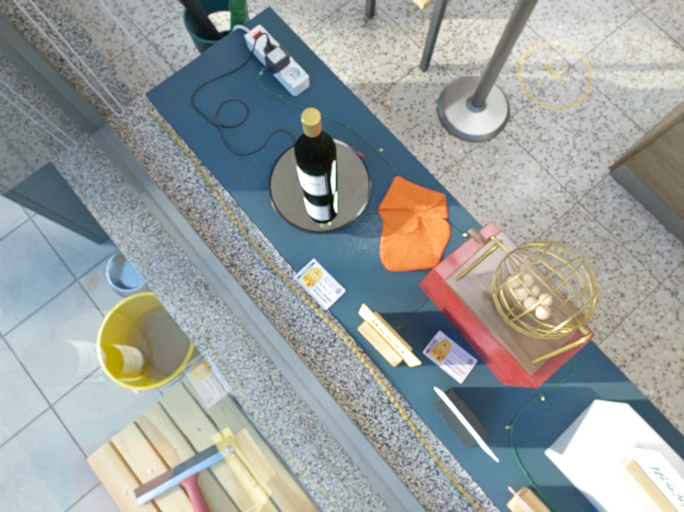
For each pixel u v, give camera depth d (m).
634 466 0.918
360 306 1.146
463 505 1.048
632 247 1.724
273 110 1.263
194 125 1.251
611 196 1.768
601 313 1.669
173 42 1.902
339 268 1.167
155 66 1.876
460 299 0.944
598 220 1.746
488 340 0.976
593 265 1.708
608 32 1.929
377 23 1.930
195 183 1.214
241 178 1.218
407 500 1.003
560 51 1.907
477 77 1.850
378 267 1.168
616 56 1.904
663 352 1.640
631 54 1.907
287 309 1.143
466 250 0.974
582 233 1.735
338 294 1.151
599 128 1.831
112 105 1.233
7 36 0.864
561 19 1.941
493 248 0.834
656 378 1.620
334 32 1.918
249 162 1.229
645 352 1.639
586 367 1.118
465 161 1.795
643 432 0.962
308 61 1.297
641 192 1.719
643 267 1.708
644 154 1.598
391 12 1.942
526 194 1.767
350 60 1.890
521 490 1.049
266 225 1.190
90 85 1.051
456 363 1.117
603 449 0.954
